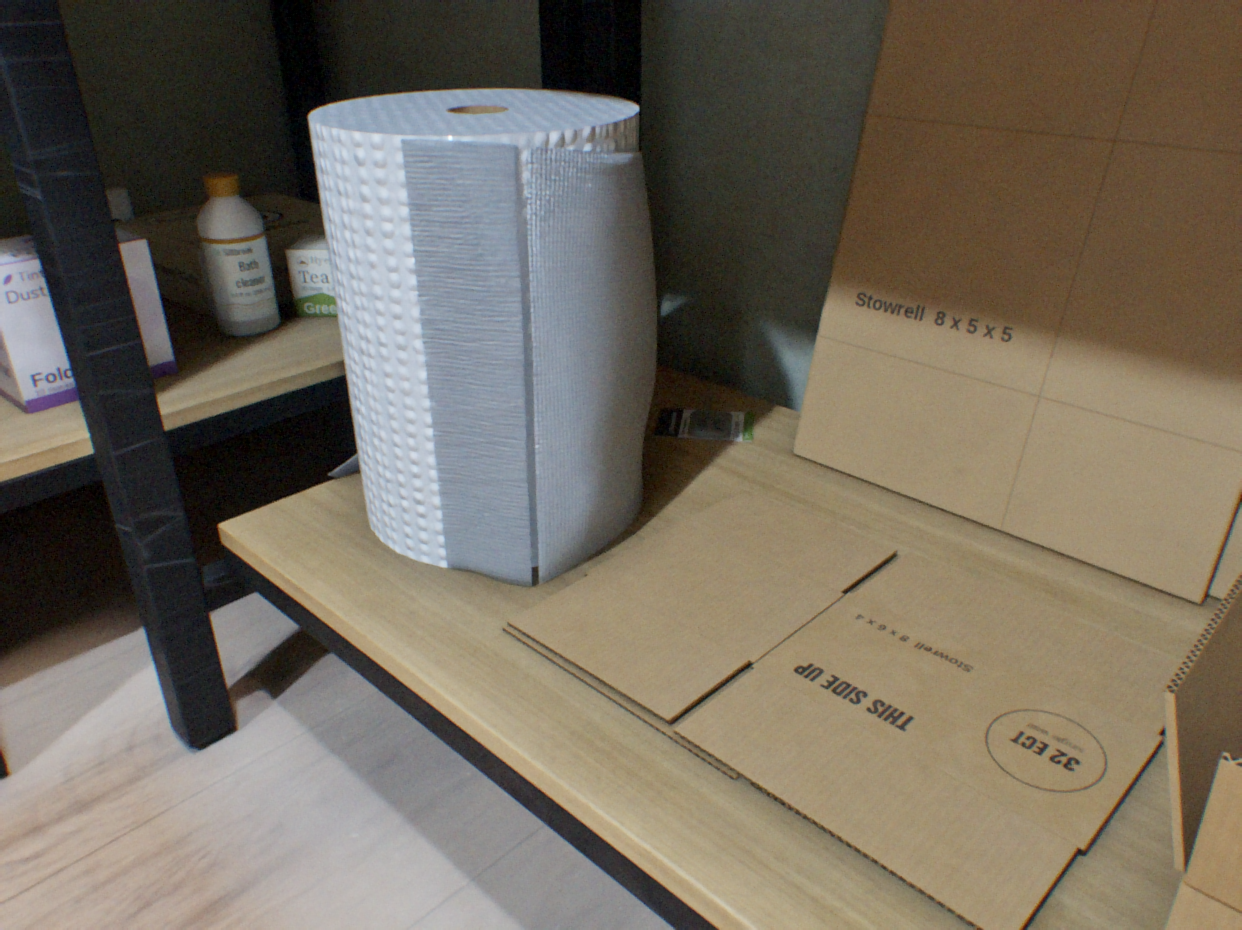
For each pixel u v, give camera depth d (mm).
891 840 486
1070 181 693
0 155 1206
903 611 653
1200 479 661
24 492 809
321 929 686
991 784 518
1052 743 544
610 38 915
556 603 669
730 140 963
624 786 531
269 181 1453
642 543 736
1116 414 691
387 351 657
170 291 1144
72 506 1213
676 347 1108
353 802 787
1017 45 707
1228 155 629
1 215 1227
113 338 679
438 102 708
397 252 619
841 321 826
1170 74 645
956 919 458
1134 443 685
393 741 847
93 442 724
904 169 774
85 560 1105
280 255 1117
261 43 1384
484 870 728
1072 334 704
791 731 554
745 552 721
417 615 669
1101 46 671
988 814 500
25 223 1247
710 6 929
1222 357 644
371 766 821
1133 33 657
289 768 820
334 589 697
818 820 497
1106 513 703
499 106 688
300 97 1360
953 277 757
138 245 891
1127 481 691
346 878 723
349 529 769
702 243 1031
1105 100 673
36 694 906
